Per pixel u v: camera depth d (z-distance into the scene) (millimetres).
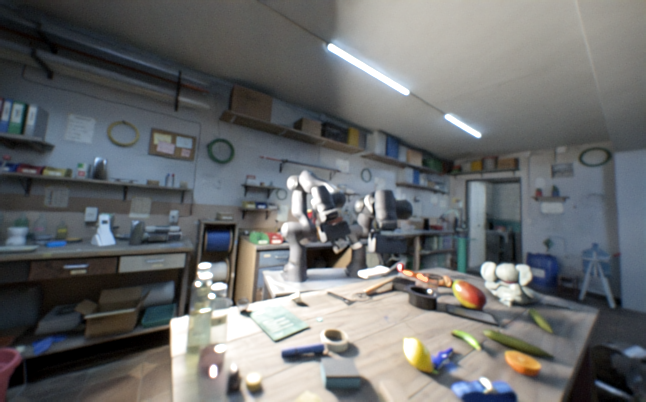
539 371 621
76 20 1763
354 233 1599
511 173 4482
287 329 732
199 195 2299
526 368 588
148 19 1703
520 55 1813
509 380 578
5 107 1476
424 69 2071
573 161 3787
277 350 634
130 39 1937
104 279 1868
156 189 2093
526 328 864
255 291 1940
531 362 607
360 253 1594
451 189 5411
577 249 3667
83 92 1833
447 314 938
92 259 1403
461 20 1526
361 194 3676
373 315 885
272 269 2039
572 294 3620
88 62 1856
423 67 2043
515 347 707
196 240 2120
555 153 3981
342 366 549
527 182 4266
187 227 2228
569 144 3769
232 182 2494
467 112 2865
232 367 558
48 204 1702
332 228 985
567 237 3771
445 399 505
